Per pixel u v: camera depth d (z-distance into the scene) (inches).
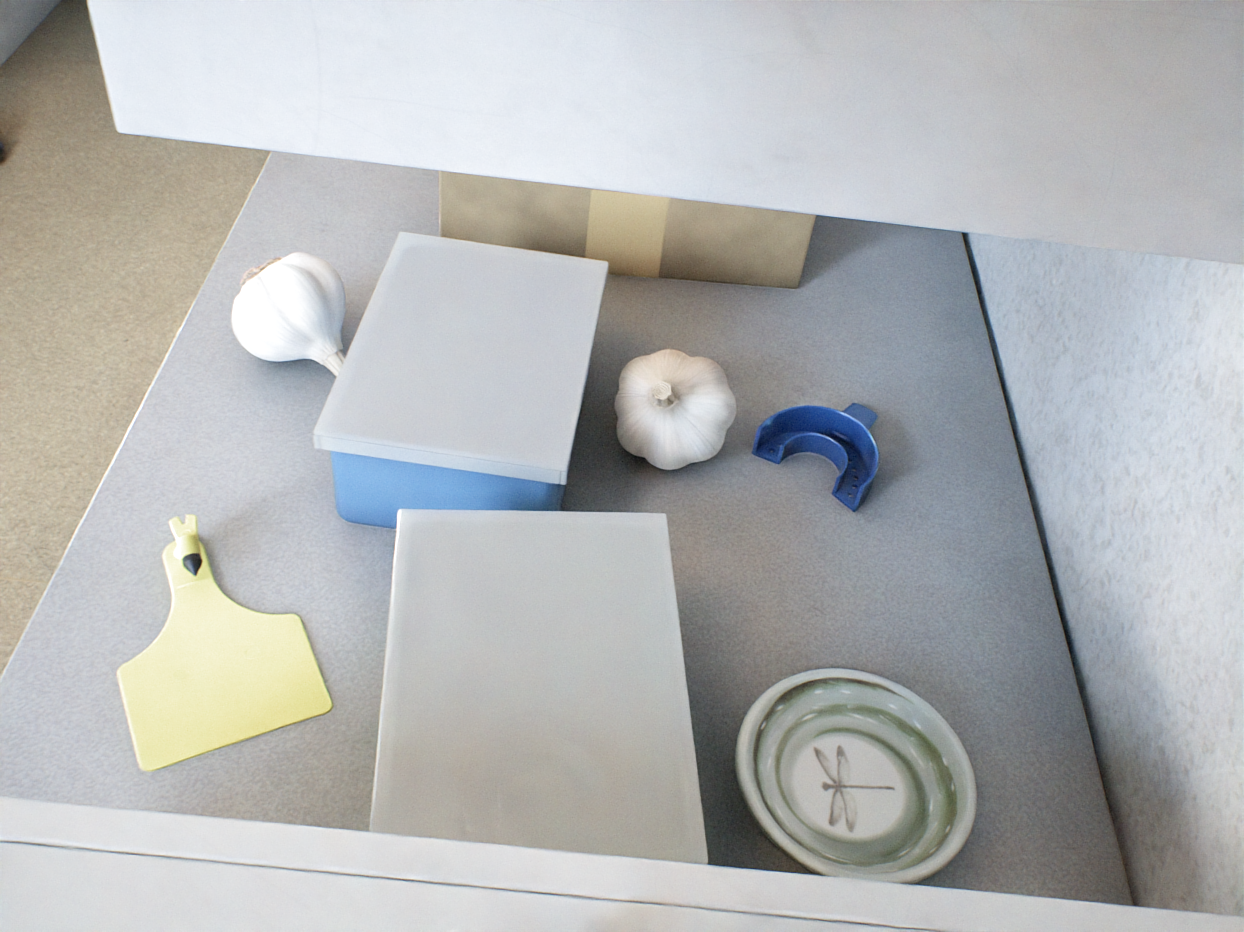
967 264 30.40
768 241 27.83
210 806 17.97
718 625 21.39
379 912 11.56
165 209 87.93
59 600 20.32
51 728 18.61
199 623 20.20
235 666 19.67
